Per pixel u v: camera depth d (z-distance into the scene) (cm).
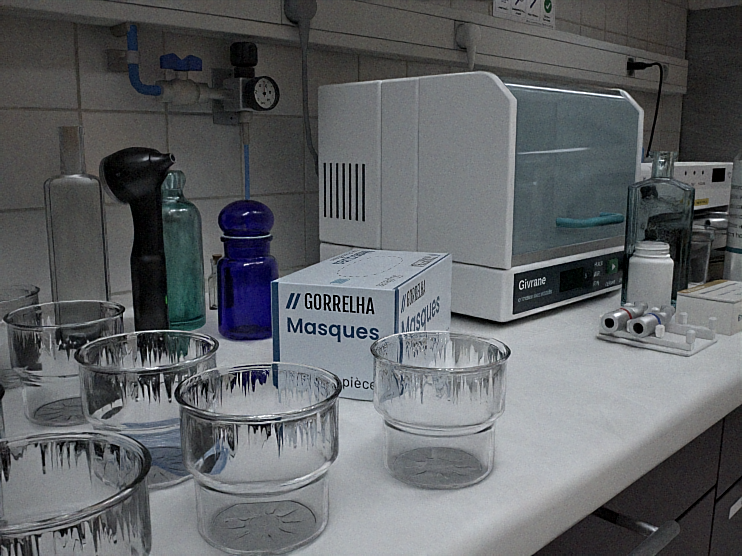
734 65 181.8
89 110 80.9
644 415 51.6
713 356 66.1
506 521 38.1
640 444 48.9
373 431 48.8
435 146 78.5
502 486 40.9
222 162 94.1
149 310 66.5
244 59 88.3
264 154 98.6
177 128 88.8
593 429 49.1
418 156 80.5
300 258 105.5
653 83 167.5
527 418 51.1
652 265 77.4
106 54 81.0
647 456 49.9
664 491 61.2
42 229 78.9
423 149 79.8
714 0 199.4
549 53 135.4
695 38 187.9
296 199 103.5
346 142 88.5
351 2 99.5
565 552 49.5
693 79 189.7
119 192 64.1
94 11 74.7
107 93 82.0
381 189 85.3
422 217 81.1
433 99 77.8
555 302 81.5
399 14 106.3
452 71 123.9
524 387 57.7
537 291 78.5
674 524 53.2
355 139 87.3
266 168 99.1
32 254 78.4
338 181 90.5
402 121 81.5
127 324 77.7
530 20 137.8
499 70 129.5
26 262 78.1
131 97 84.1
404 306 54.6
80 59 79.3
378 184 85.6
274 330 56.0
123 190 64.0
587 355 66.5
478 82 73.3
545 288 79.6
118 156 63.8
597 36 156.5
